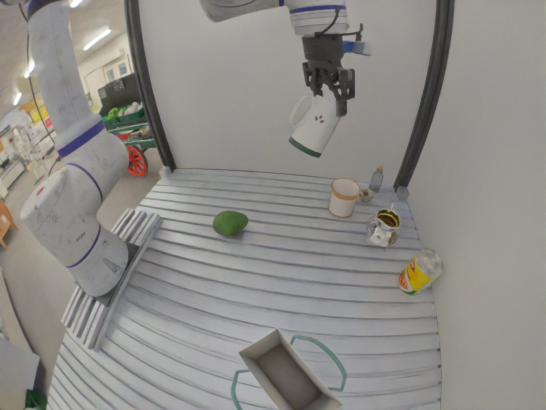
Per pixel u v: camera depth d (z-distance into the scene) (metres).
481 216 0.275
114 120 1.578
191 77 0.522
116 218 1.636
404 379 0.274
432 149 0.477
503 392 0.086
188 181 0.739
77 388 0.179
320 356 0.343
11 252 1.060
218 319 0.388
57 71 0.158
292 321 0.390
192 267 0.479
